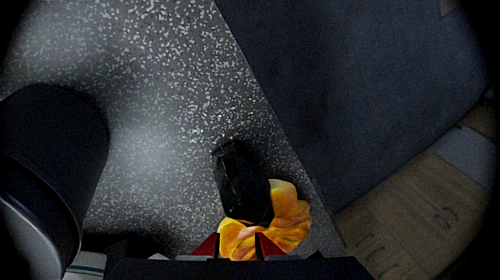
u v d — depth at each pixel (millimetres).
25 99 150
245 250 306
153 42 200
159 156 255
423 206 1614
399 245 1524
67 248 123
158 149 251
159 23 194
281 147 299
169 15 193
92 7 172
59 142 143
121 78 206
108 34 186
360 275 80
